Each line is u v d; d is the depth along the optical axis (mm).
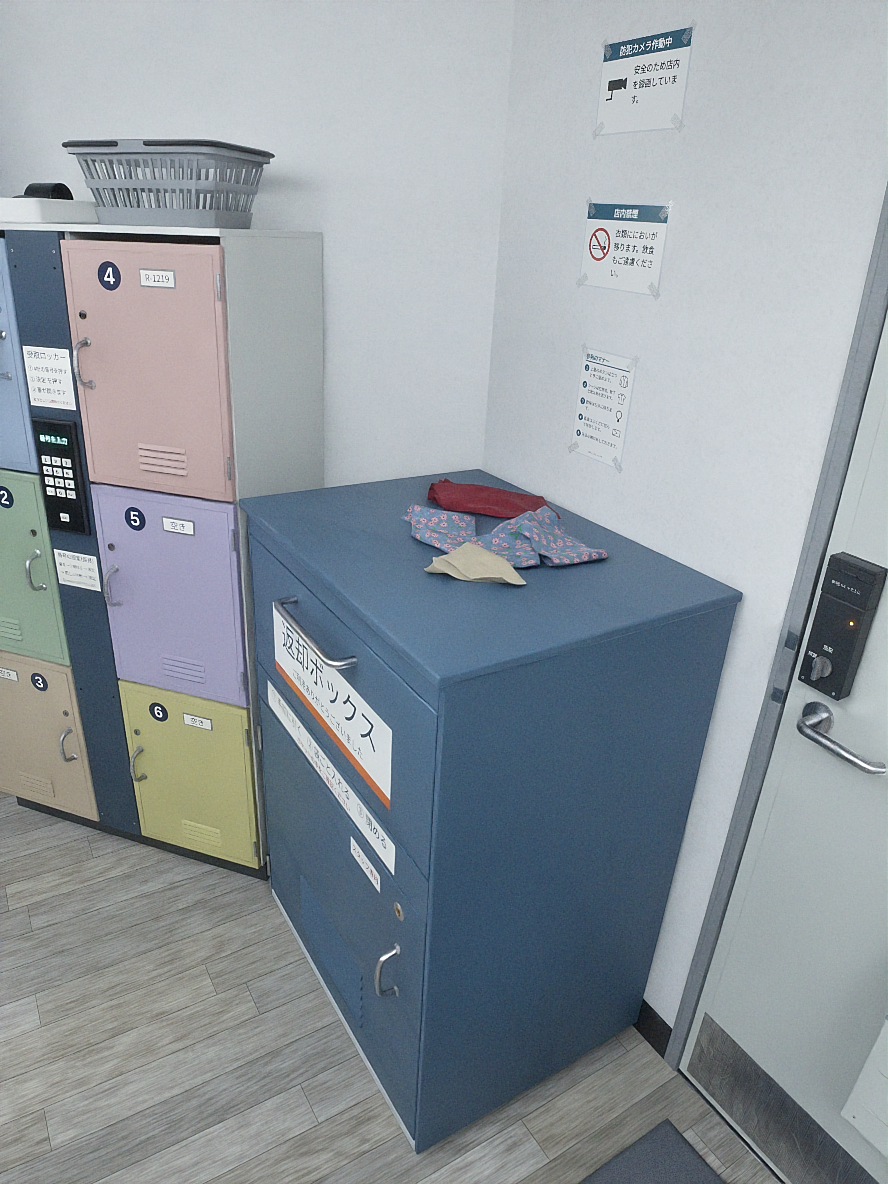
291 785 1804
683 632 1335
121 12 1835
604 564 1458
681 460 1456
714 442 1384
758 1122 1577
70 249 1595
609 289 1529
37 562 1965
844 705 1255
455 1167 1562
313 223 1904
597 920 1559
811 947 1392
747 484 1340
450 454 2033
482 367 1921
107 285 1604
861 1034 1327
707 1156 1599
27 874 2216
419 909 1299
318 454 2094
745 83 1195
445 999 1381
